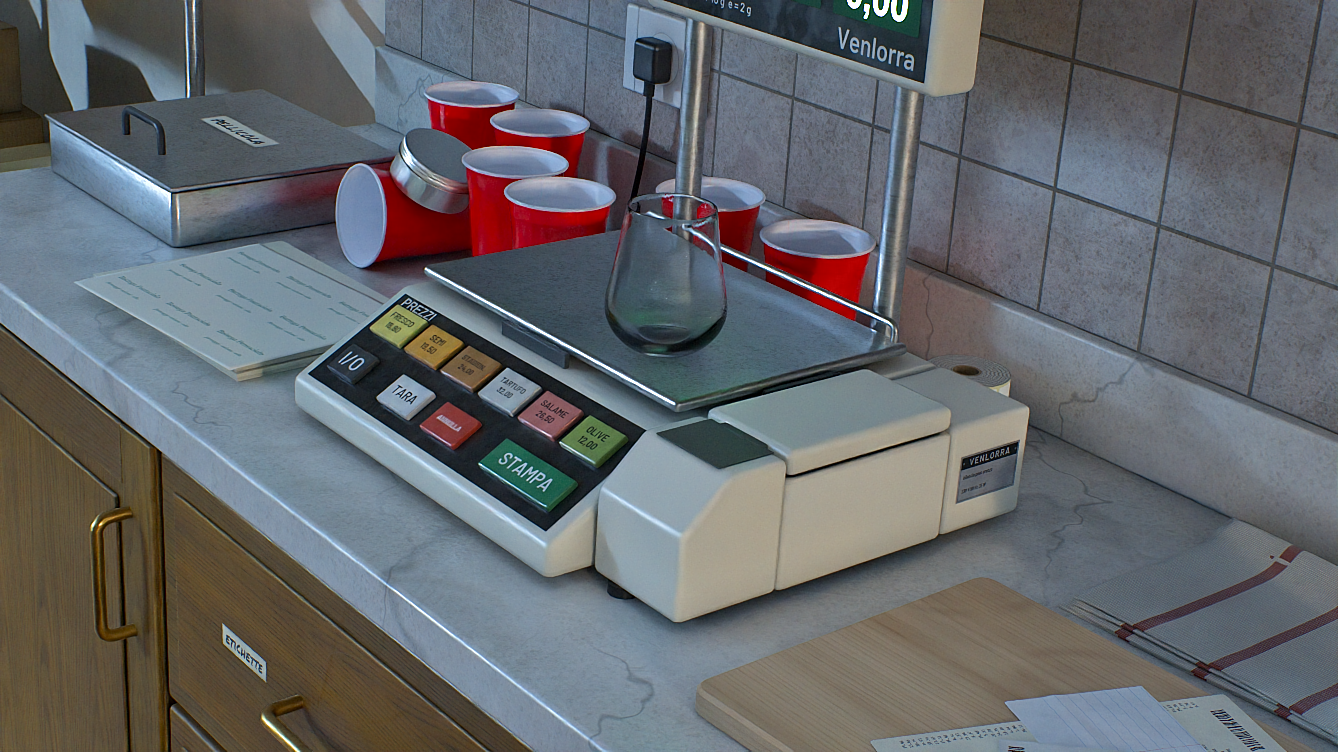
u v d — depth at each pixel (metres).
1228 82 1.451
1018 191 1.628
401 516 1.425
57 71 3.145
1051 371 1.618
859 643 1.261
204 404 1.584
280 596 1.477
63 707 1.890
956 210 1.685
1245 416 1.478
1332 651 1.315
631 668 1.251
